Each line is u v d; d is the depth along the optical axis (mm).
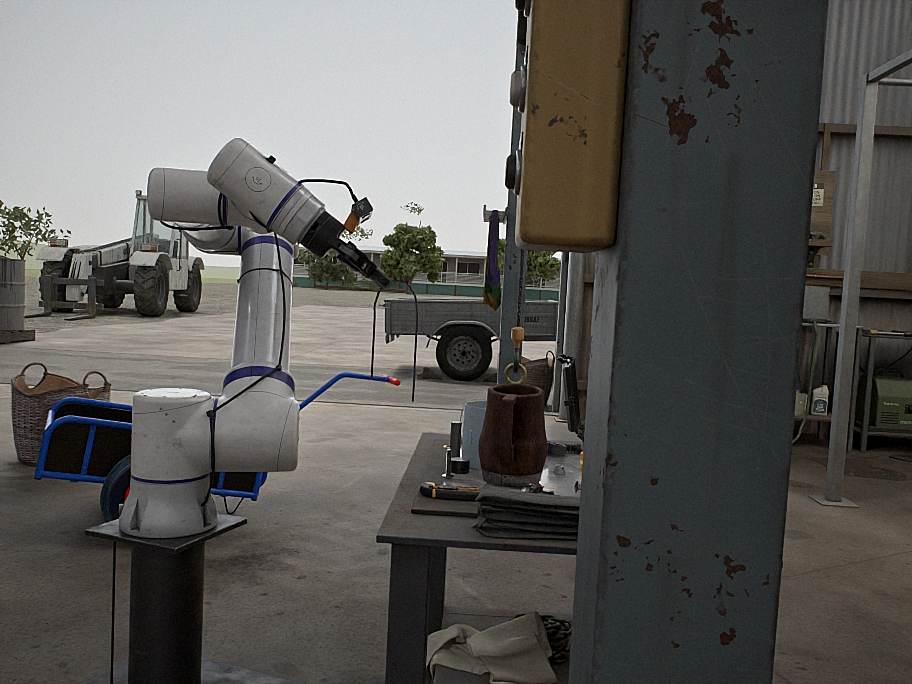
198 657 1707
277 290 1895
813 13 532
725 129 539
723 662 564
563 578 2733
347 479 3933
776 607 561
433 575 1945
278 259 1924
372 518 3307
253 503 3433
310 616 2317
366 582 2601
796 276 544
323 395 6716
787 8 532
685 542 559
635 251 546
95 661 1985
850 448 5395
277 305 1869
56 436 2762
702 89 538
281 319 1856
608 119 556
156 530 1595
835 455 3956
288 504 3446
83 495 3417
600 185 559
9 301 9669
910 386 5544
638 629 565
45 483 3573
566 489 1465
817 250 5761
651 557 561
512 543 1171
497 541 1176
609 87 554
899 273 5870
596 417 616
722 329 548
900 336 5546
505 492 1223
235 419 1644
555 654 1705
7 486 3493
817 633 2387
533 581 2689
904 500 4111
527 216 563
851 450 5396
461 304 8445
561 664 1718
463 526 1240
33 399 3790
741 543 558
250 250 1960
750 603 561
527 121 561
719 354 549
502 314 4548
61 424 2765
